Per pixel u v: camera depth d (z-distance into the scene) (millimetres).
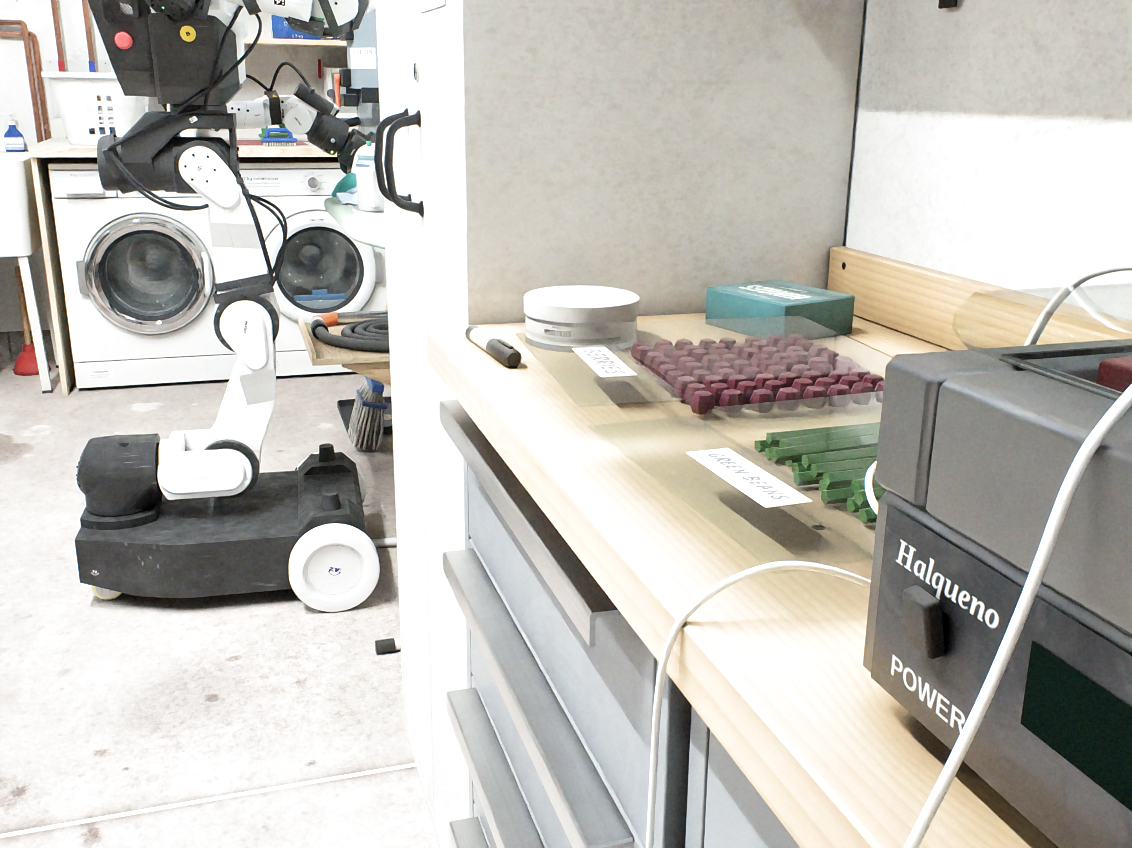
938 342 1106
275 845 1747
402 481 1782
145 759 1966
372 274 4402
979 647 381
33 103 4399
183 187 2402
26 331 4484
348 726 2068
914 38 1147
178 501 2696
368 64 2874
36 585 2634
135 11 2204
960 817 395
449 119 1200
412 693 1861
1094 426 335
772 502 615
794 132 1240
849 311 1154
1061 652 343
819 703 466
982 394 374
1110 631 328
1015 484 358
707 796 642
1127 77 888
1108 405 357
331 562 2482
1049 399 364
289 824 1796
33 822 1801
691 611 531
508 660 972
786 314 1103
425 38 1295
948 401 388
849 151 1266
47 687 2196
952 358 417
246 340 2474
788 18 1201
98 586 2496
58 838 1764
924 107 1139
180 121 2347
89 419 3917
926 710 415
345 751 1991
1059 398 365
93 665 2278
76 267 4124
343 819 1809
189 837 1765
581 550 687
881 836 384
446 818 1603
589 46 1147
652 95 1181
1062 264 970
